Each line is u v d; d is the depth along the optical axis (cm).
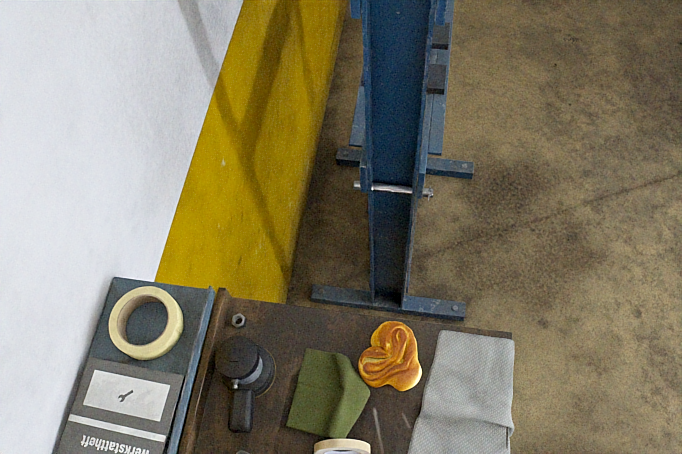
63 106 73.4
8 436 68.5
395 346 129.4
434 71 147.0
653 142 260.4
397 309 225.2
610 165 255.7
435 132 141.3
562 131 264.7
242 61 144.2
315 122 253.3
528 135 264.3
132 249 97.3
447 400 127.6
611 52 285.1
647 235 239.9
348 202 252.2
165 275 112.2
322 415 127.2
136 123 93.7
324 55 256.4
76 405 80.7
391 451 124.2
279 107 187.1
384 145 136.7
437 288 233.2
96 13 78.0
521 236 241.9
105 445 78.1
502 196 250.7
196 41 114.0
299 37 203.7
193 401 124.5
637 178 252.3
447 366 131.5
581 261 235.9
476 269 236.2
